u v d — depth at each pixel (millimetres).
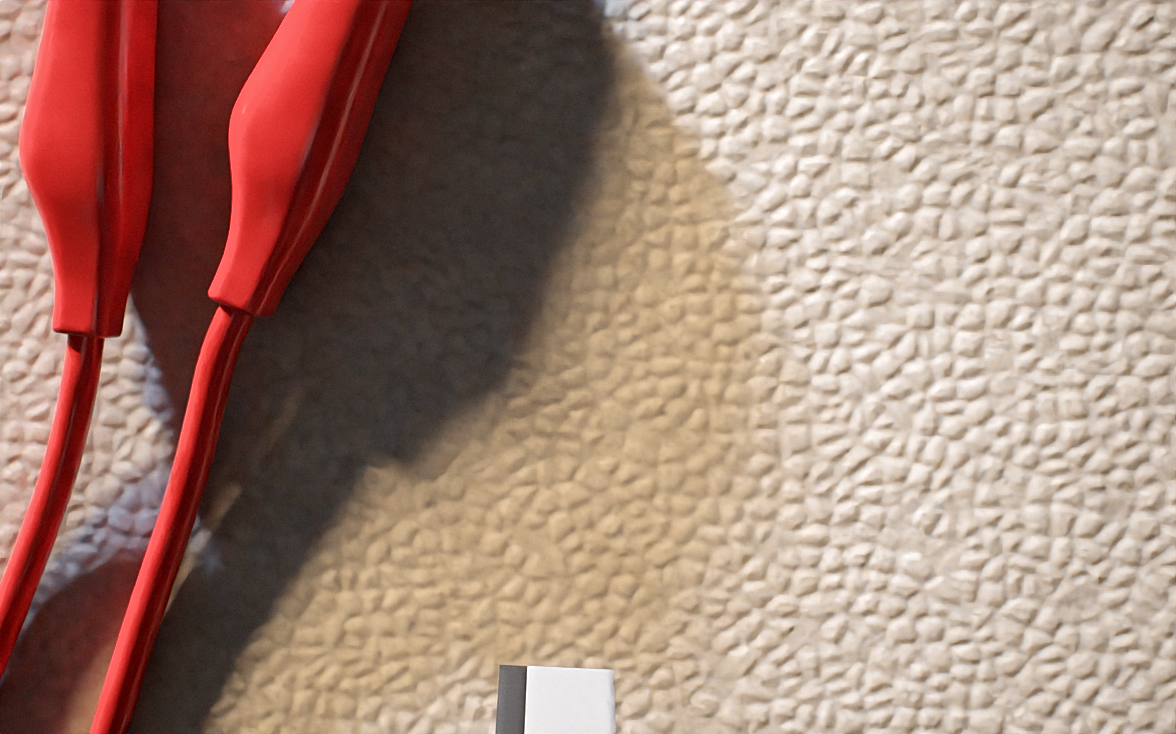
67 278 216
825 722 213
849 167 211
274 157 211
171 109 222
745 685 214
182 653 223
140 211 218
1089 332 207
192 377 222
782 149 212
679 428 214
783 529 213
